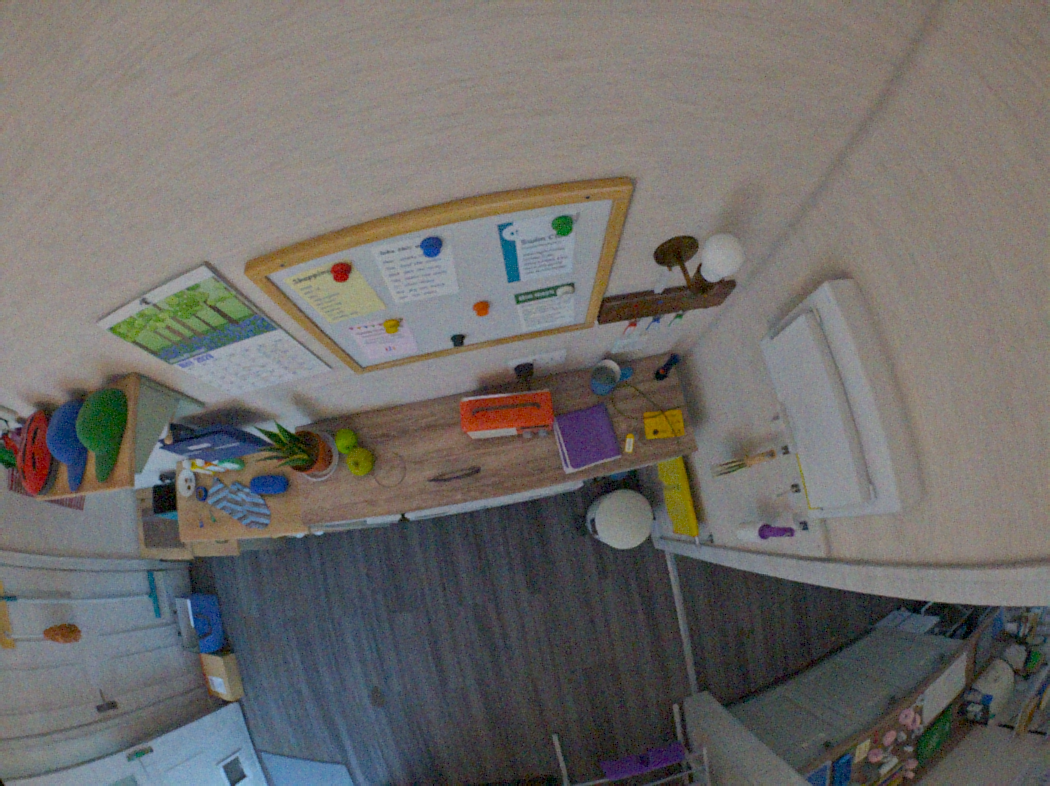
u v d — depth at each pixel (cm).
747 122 38.8
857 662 137.5
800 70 30.1
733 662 173.2
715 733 125.7
